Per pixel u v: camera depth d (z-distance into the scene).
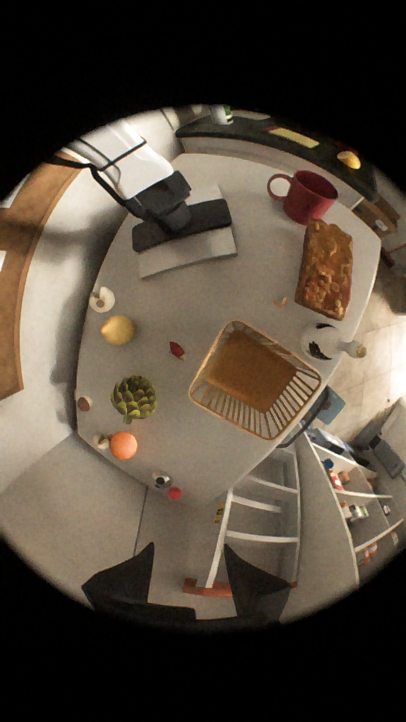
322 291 0.174
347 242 0.134
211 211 0.189
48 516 0.173
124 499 0.425
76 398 0.415
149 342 0.306
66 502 0.270
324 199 0.092
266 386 0.285
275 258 0.219
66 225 0.147
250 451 0.339
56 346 0.320
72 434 0.521
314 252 0.158
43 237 0.117
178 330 0.288
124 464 0.458
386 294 0.683
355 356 0.135
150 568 0.051
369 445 0.992
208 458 0.367
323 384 0.265
